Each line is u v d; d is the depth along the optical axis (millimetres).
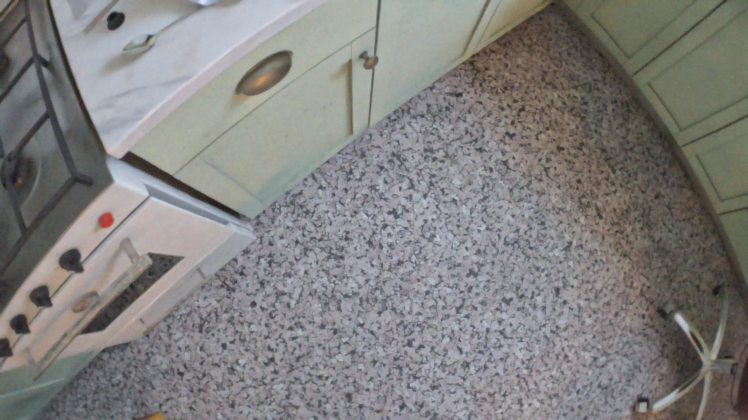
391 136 1324
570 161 1341
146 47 410
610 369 1233
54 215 411
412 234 1279
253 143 764
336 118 971
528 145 1341
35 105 432
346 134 1138
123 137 396
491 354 1231
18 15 458
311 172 1295
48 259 421
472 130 1339
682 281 1294
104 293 540
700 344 1111
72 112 433
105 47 412
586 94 1387
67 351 713
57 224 410
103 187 420
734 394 1220
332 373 1204
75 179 382
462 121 1343
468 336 1237
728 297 1185
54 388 962
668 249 1311
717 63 875
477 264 1273
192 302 1216
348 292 1244
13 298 391
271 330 1216
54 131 388
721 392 1222
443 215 1292
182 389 1168
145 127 413
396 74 986
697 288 1293
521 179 1322
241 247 1152
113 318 829
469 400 1205
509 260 1279
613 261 1293
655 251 1307
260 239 1257
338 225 1274
